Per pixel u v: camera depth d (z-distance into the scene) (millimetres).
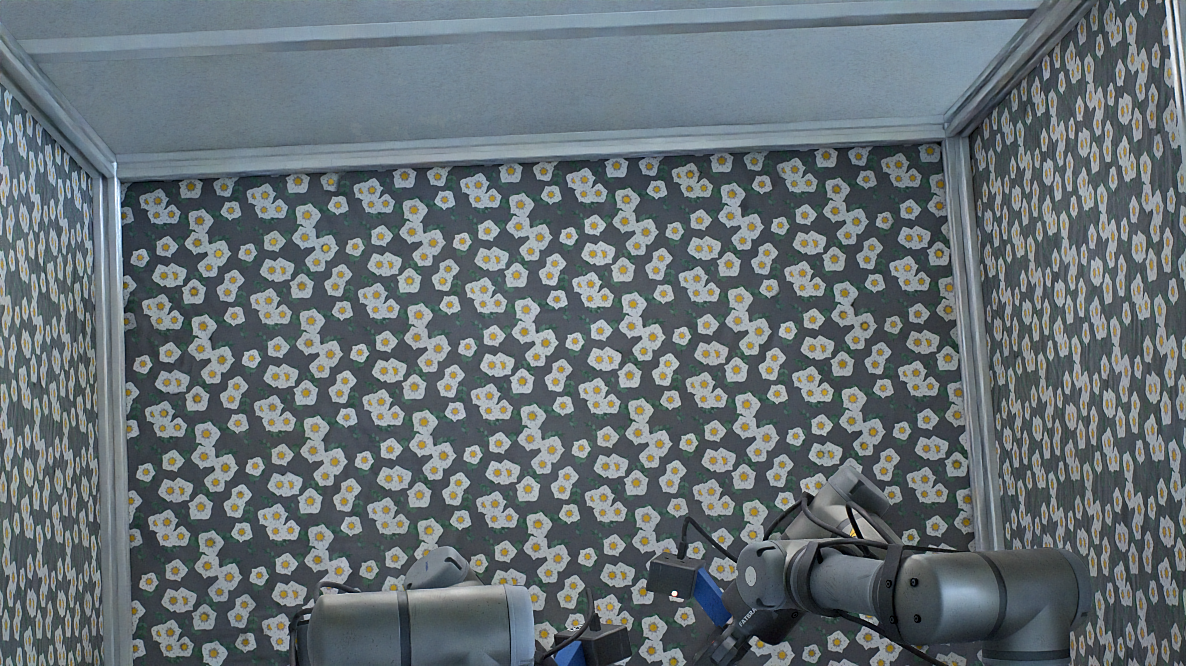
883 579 1615
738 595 1907
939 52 2552
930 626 1573
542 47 2532
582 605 2376
